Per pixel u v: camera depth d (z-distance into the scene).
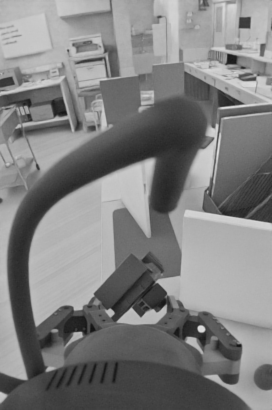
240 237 0.355
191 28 7.878
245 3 5.806
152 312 0.566
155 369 0.057
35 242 2.035
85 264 1.799
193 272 0.456
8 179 2.545
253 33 6.967
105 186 1.032
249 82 2.698
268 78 2.545
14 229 0.055
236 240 0.362
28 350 0.065
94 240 1.990
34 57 3.644
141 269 0.200
